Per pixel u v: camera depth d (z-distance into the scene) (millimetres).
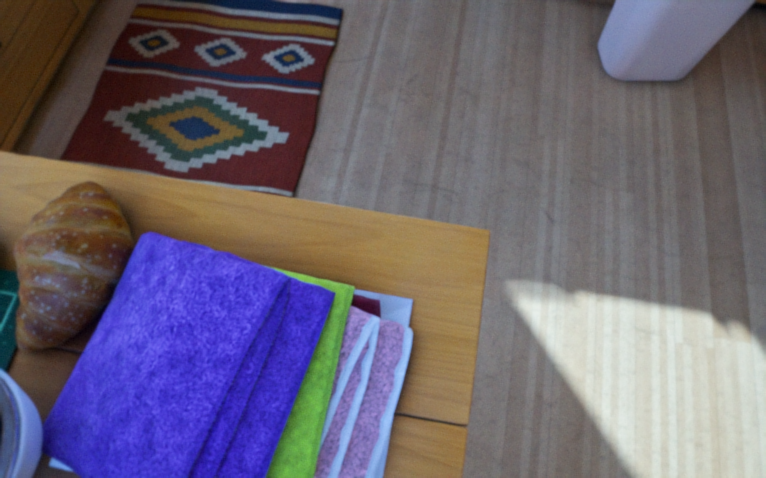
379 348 357
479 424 1049
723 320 1144
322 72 1393
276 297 331
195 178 1260
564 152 1313
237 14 1477
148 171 1266
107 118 1327
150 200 413
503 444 1035
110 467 290
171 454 292
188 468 289
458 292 387
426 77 1401
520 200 1256
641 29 1222
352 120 1341
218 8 1485
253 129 1320
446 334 374
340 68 1409
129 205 411
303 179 1269
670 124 1356
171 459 291
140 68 1395
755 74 1434
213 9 1484
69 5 1316
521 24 1487
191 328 321
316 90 1368
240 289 331
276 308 331
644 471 1017
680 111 1374
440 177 1277
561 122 1350
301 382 321
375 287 387
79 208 360
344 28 1468
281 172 1268
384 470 337
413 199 1252
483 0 1522
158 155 1285
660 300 1161
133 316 336
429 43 1450
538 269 1186
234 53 1420
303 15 1477
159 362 313
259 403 312
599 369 1097
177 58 1411
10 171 422
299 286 343
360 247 400
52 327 345
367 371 346
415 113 1353
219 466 296
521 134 1333
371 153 1302
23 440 275
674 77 1393
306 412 322
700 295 1167
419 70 1411
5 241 397
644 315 1146
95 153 1285
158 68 1396
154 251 354
